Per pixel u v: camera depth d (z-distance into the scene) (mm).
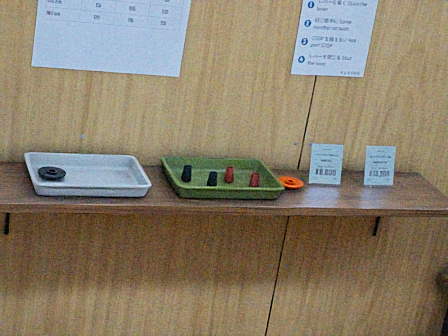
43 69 2006
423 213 2174
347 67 2210
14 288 2172
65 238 2163
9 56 1975
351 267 2423
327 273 2408
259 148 2222
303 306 2424
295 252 2357
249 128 2196
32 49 1984
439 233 2464
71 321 2246
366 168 2229
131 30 2028
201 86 2124
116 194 1967
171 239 2243
